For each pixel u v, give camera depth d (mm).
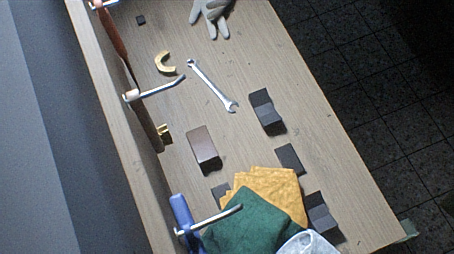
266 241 741
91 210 370
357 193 834
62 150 355
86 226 334
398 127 2199
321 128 887
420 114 2227
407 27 2438
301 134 882
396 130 2193
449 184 2081
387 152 2147
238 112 903
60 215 283
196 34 981
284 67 945
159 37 978
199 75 932
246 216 765
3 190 213
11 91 286
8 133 250
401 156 2138
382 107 2244
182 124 893
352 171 851
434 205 2042
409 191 2069
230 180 846
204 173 852
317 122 893
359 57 2364
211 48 966
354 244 796
